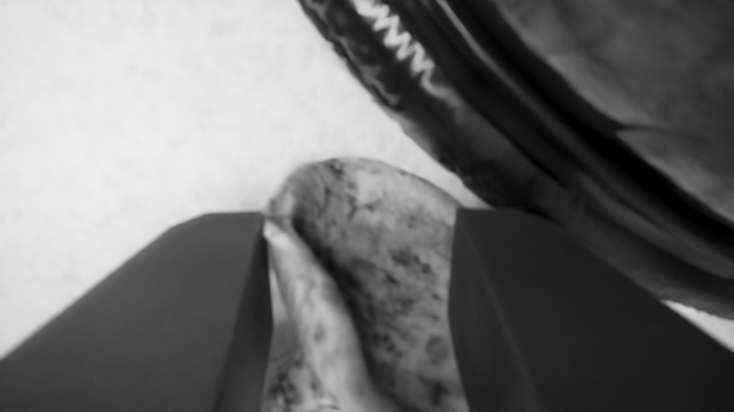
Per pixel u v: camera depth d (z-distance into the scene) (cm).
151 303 7.3
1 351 11.5
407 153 12.8
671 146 7.9
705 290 11.3
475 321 8.5
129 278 7.8
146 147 11.7
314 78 12.2
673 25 6.0
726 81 6.1
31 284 11.5
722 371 6.4
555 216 10.5
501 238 8.9
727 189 8.1
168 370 6.2
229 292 7.5
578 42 7.2
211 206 12.1
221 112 11.9
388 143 12.7
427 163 13.0
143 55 11.4
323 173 11.4
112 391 6.0
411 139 11.7
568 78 8.1
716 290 11.3
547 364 6.4
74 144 11.4
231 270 8.0
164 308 7.2
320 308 8.1
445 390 9.4
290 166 12.3
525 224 9.3
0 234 11.3
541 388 6.0
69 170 11.4
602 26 6.7
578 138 8.9
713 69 6.1
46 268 11.5
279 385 11.4
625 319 7.1
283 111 12.1
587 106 8.6
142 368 6.3
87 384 6.0
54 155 11.3
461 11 8.3
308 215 10.4
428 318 10.6
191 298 7.4
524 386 6.2
